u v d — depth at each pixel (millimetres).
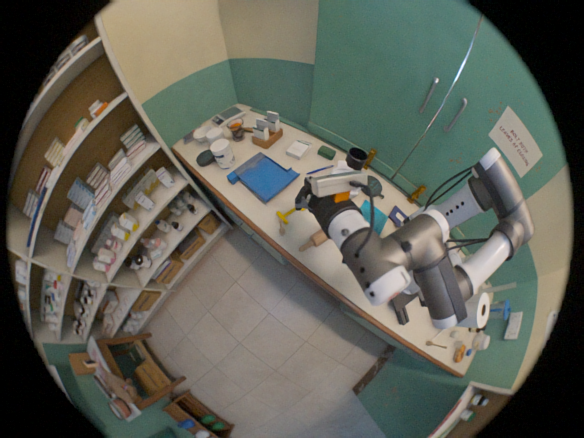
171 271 1092
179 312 1153
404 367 651
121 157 456
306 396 853
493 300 327
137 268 834
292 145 663
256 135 655
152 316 1084
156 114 536
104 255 473
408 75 246
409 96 299
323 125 641
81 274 314
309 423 683
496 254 94
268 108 805
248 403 800
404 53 195
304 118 716
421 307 409
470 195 160
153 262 889
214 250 1411
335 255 501
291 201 579
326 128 644
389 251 169
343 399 809
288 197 586
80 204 322
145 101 431
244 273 1332
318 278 472
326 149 656
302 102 637
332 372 958
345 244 212
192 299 1216
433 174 426
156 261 894
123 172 418
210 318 1157
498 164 89
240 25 351
